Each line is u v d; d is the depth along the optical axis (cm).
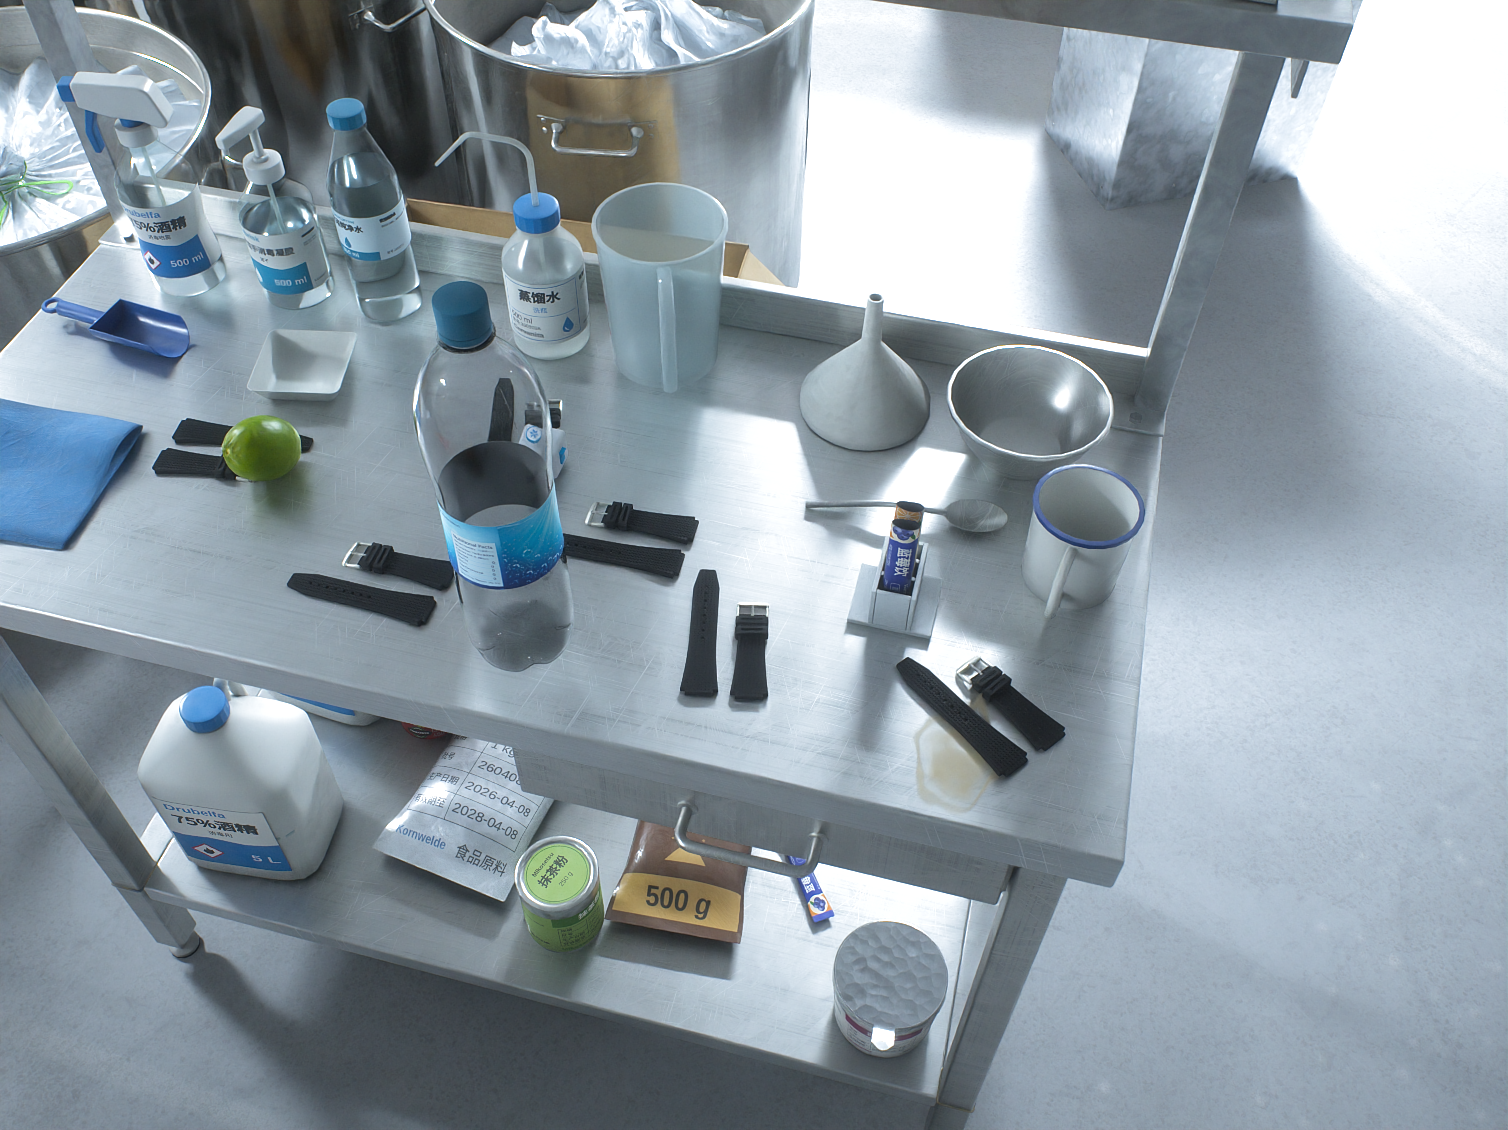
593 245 207.7
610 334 126.2
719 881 158.0
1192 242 111.1
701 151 216.1
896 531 101.9
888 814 98.9
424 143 256.9
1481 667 208.2
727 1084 166.6
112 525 115.4
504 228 208.7
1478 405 245.7
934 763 101.0
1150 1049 169.8
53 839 187.2
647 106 207.2
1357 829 190.0
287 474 119.4
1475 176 291.7
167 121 122.1
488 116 216.3
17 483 117.4
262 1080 166.4
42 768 140.3
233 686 151.6
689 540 114.7
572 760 105.0
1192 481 232.9
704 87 207.6
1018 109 306.8
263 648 107.2
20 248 174.1
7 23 213.6
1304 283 267.7
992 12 81.4
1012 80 314.6
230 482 118.7
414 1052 168.8
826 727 103.0
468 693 104.7
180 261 131.1
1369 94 312.2
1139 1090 166.6
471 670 106.1
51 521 114.8
